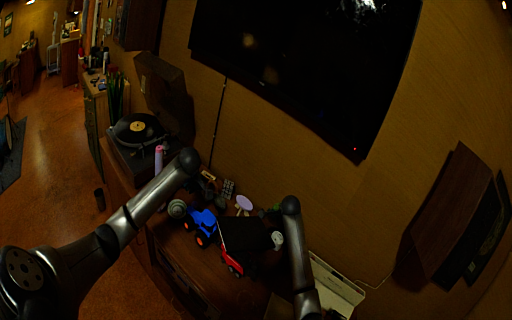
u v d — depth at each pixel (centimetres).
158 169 59.7
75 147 147.3
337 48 51.3
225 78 81.4
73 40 184.5
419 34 38.2
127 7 64.6
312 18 51.6
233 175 97.8
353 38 47.6
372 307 79.9
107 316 75.8
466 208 26.4
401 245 63.6
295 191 83.0
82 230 101.2
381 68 46.0
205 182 95.6
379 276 73.2
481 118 27.9
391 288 71.0
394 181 59.4
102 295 82.7
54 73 218.5
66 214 97.0
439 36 32.9
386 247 67.8
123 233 35.3
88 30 184.5
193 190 70.5
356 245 75.4
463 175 30.4
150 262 86.3
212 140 97.7
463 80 30.9
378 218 66.8
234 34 66.4
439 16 29.8
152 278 98.1
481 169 21.6
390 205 62.6
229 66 72.1
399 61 41.8
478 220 21.9
